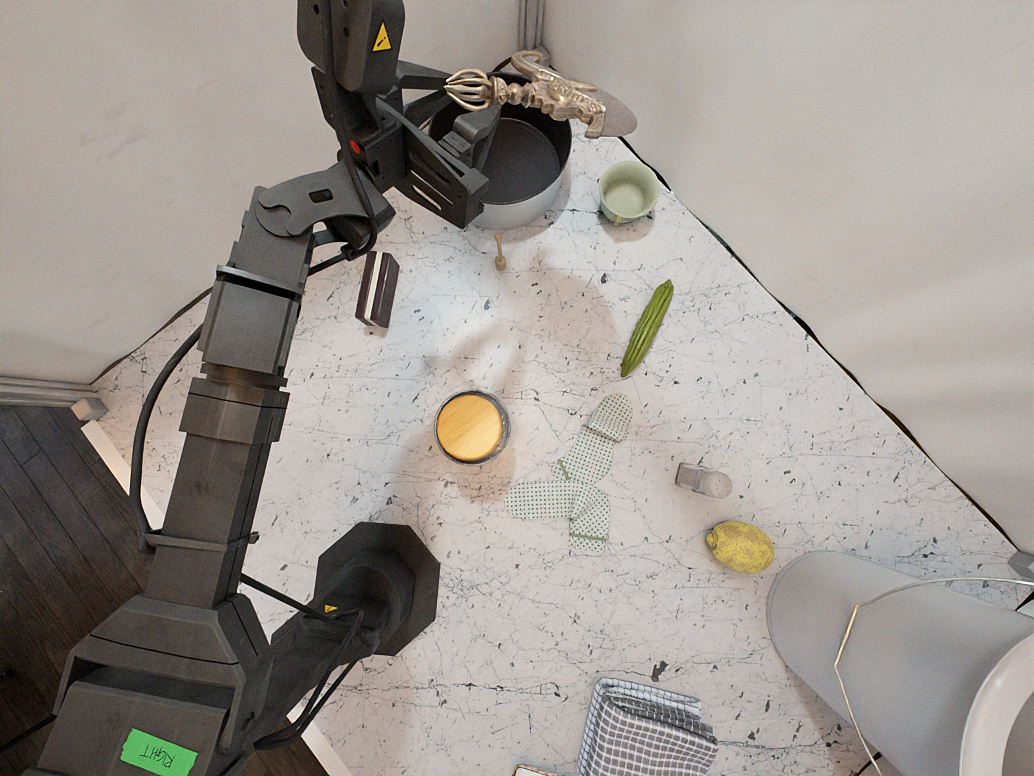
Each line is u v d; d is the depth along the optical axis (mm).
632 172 643
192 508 216
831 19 373
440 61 628
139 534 210
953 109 353
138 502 219
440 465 636
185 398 650
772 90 454
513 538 622
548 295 669
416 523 625
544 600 611
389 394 650
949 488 629
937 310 477
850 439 638
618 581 614
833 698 482
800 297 628
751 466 634
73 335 564
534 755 585
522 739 588
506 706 593
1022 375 450
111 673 215
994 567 614
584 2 581
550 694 595
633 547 620
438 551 620
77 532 1405
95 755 194
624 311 665
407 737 589
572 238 681
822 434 639
